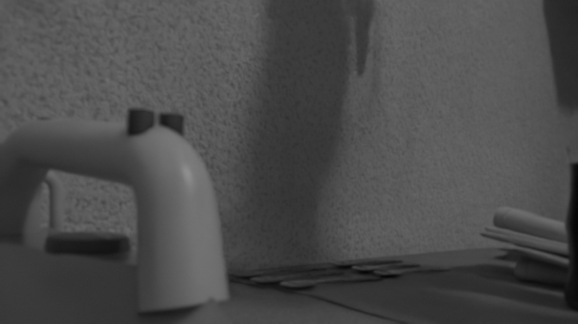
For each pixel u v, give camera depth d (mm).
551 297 560
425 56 903
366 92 796
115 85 523
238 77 627
